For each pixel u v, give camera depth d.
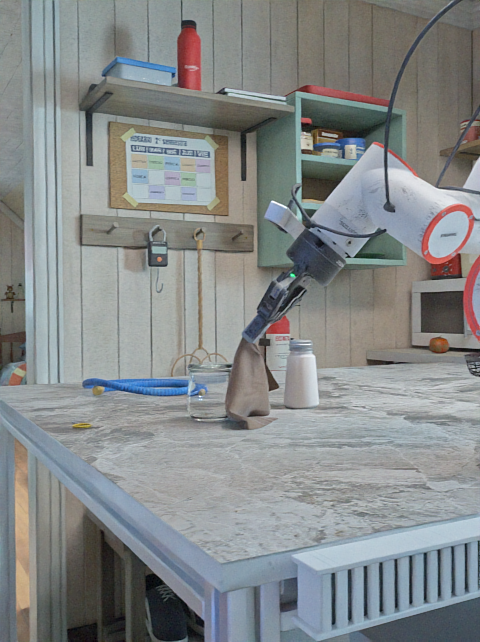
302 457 0.717
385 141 0.764
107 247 2.036
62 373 1.954
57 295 1.954
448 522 0.503
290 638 1.681
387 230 0.866
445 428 0.886
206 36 2.184
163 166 2.107
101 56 2.021
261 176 2.247
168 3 2.120
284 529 0.481
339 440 0.810
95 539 2.027
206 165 2.177
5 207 7.229
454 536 0.472
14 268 7.298
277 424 0.928
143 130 2.077
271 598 0.446
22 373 5.796
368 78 2.495
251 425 0.885
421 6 2.586
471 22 2.713
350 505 0.539
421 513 0.516
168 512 0.524
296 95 2.058
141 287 2.088
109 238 2.019
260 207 2.255
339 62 2.433
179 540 0.477
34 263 1.932
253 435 0.847
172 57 2.129
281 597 0.459
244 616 0.436
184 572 0.517
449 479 0.619
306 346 1.075
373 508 0.530
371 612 0.434
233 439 0.822
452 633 1.181
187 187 2.146
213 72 2.199
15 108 4.011
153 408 1.093
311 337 2.388
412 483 0.606
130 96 1.863
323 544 0.453
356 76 2.470
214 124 2.147
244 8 2.248
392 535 0.475
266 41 2.289
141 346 2.090
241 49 2.246
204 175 2.174
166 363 2.129
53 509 1.951
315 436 0.837
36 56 1.918
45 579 1.944
